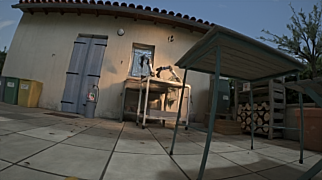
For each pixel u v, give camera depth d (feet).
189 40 11.750
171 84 8.183
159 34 11.252
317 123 2.724
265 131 5.218
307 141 2.978
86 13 10.215
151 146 3.593
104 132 4.598
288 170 1.798
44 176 1.233
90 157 2.185
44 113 6.165
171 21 11.029
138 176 1.792
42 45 9.145
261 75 3.308
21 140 2.038
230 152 3.265
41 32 9.230
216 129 7.223
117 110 9.791
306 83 1.035
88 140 3.234
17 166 1.213
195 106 11.006
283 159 2.404
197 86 11.276
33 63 8.824
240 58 2.535
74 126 4.649
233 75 3.729
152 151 3.145
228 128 6.332
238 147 3.787
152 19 11.003
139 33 10.916
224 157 2.861
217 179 1.783
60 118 5.793
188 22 10.218
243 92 7.342
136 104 10.120
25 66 8.636
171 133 6.162
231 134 6.317
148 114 7.129
